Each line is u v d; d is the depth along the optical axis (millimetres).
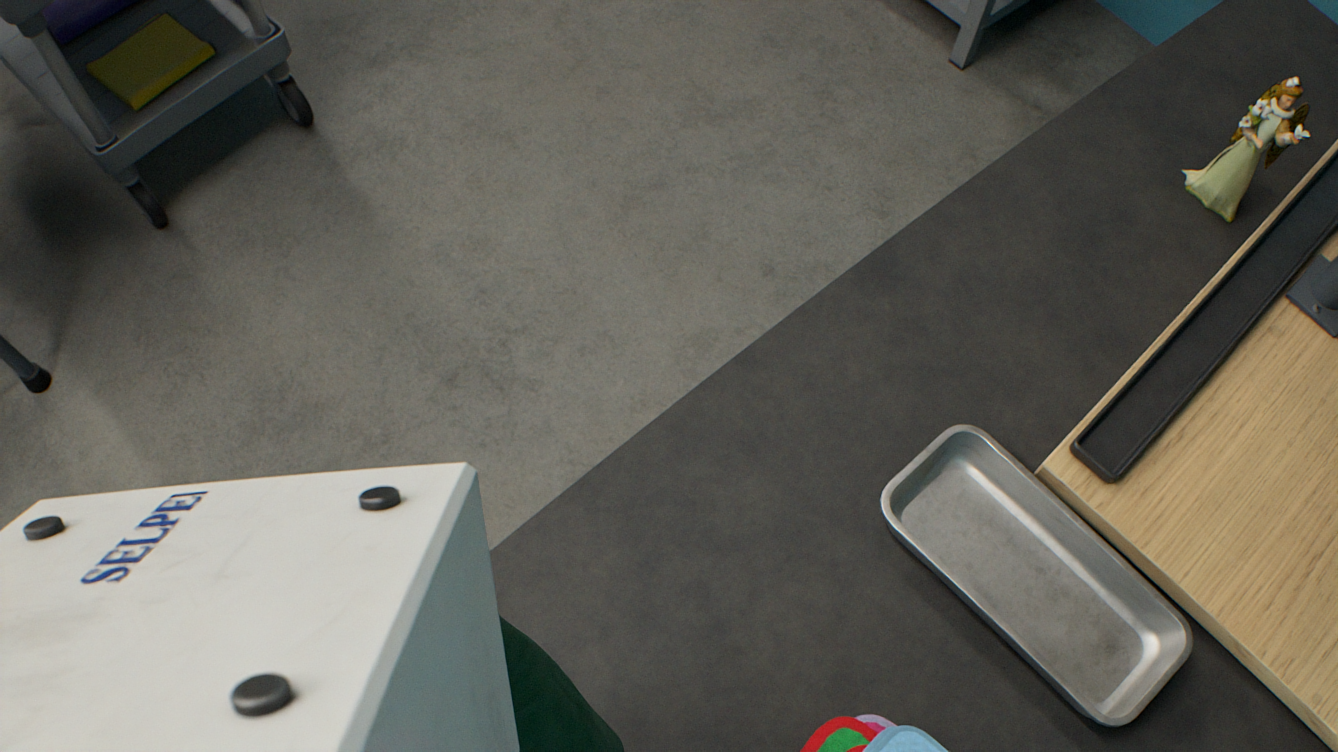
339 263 1697
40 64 1610
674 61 1796
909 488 625
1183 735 602
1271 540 607
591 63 1795
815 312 662
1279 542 606
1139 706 575
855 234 1710
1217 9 735
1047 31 1828
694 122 1763
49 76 1603
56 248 1714
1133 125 703
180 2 1636
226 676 97
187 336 1668
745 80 1786
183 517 136
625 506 632
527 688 331
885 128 1764
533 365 1652
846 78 1790
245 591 113
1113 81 713
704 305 1677
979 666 611
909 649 613
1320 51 728
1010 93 1788
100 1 1611
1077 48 1820
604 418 1631
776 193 1728
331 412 1635
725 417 645
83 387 1649
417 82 1786
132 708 93
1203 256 677
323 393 1642
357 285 1687
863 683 609
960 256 673
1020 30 1827
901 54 1806
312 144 1756
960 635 615
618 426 1628
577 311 1674
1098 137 699
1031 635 611
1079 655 609
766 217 1717
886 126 1765
